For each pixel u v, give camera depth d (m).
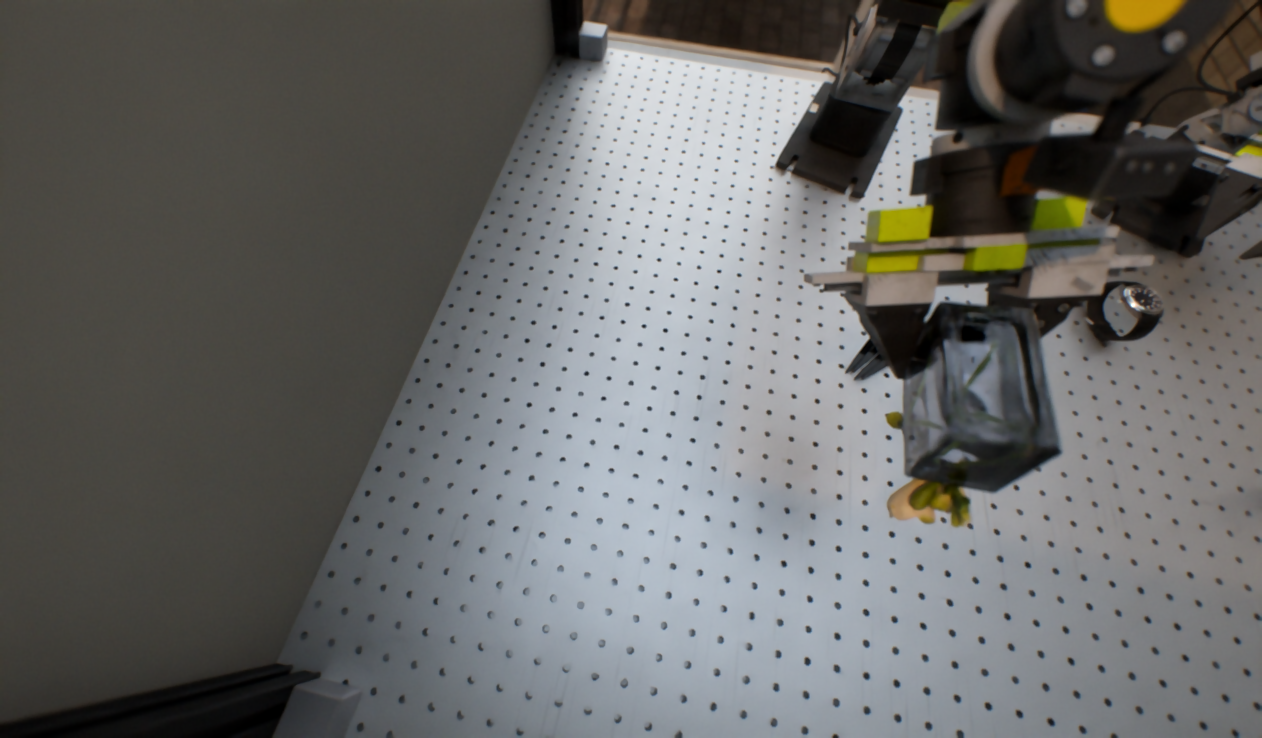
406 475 0.462
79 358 0.211
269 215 0.293
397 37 0.374
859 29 0.574
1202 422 0.505
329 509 0.420
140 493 0.250
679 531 0.445
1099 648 0.411
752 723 0.382
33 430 0.200
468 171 0.545
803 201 0.630
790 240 0.601
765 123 0.696
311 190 0.321
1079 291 0.291
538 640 0.404
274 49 0.272
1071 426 0.500
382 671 0.392
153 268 0.233
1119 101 0.211
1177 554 0.446
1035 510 0.461
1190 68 1.547
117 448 0.234
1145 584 0.434
